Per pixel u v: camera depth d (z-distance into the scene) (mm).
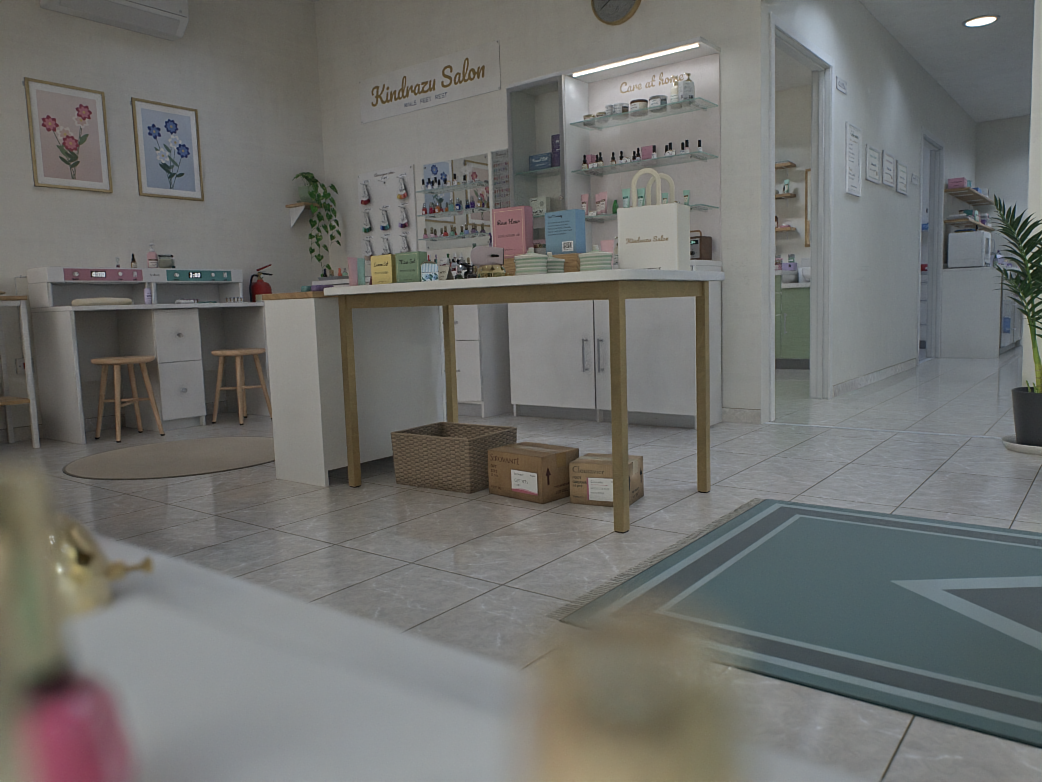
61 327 4246
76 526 423
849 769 1107
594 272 2177
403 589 1880
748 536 2188
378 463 3440
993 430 3734
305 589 1903
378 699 202
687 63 4179
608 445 3685
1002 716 1222
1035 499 2489
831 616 1624
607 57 4477
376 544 2249
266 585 1940
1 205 4339
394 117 5541
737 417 4219
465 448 2799
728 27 4039
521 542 2221
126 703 204
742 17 3991
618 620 64
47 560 142
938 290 7856
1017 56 6644
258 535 2382
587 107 4558
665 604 1719
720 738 57
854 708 1270
